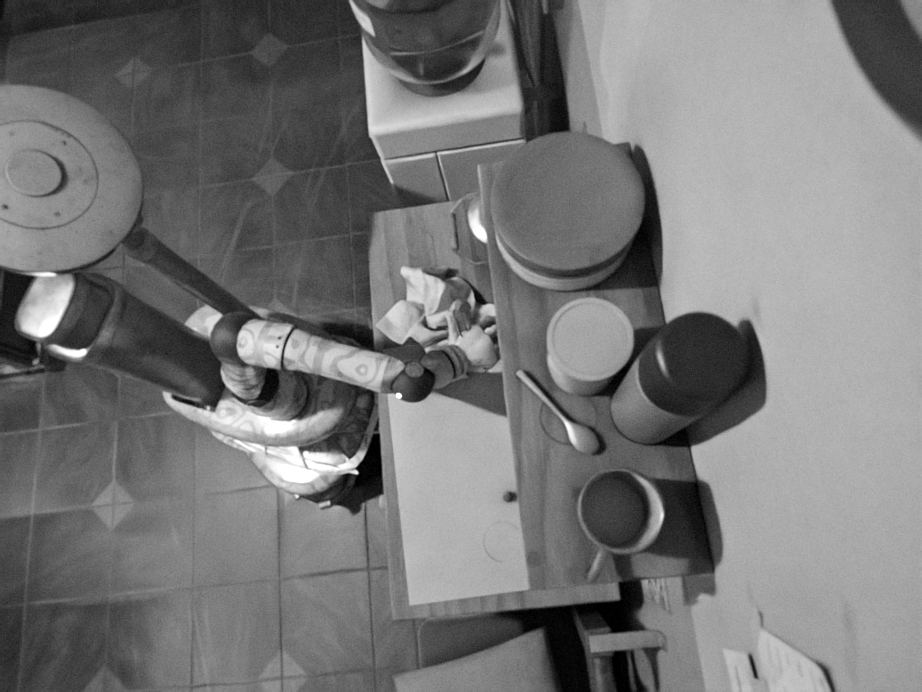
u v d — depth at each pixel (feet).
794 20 1.179
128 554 6.758
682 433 2.315
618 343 2.073
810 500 1.370
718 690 2.354
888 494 1.068
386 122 4.147
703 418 2.100
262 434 5.189
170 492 6.884
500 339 2.484
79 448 7.134
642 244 2.521
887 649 1.134
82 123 3.128
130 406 7.198
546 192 2.347
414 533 3.923
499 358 3.861
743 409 1.712
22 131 2.999
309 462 5.919
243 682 6.300
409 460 4.044
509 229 2.318
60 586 6.748
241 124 8.035
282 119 7.985
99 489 6.982
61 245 3.052
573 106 4.182
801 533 1.439
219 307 4.628
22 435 7.253
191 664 6.395
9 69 8.696
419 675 4.520
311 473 5.890
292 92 8.075
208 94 8.213
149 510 6.857
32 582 6.793
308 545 6.572
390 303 4.343
